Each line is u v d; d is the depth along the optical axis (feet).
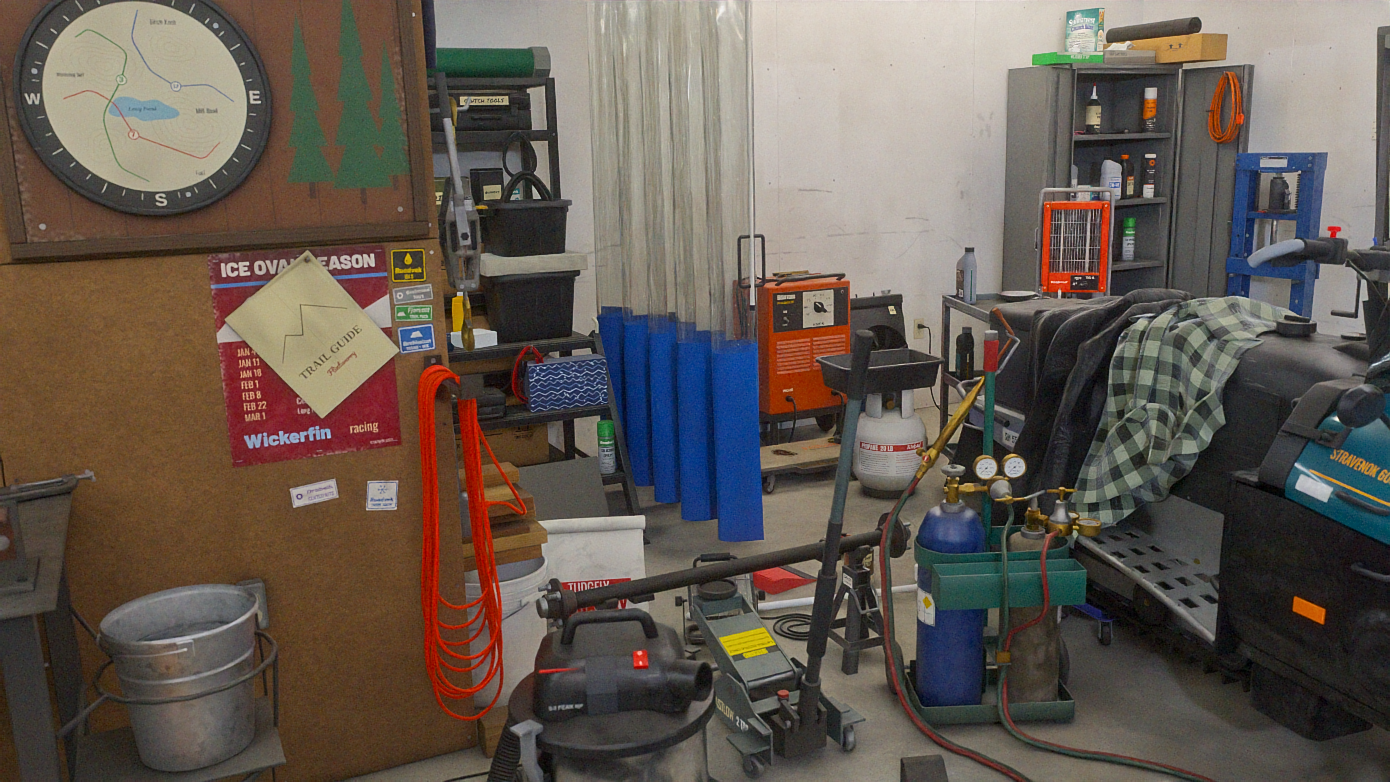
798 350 17.944
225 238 7.932
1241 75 19.222
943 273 20.738
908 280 20.422
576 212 17.442
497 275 14.343
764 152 18.675
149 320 7.876
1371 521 7.115
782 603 12.131
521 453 16.360
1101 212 16.249
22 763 5.746
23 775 5.758
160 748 6.522
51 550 6.303
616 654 7.126
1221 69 19.561
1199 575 9.724
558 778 6.985
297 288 8.226
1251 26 19.677
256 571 8.507
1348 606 7.312
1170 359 9.792
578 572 10.843
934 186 20.296
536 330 14.827
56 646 7.618
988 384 9.509
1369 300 8.571
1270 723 9.606
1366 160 18.141
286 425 8.402
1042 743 9.266
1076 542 12.697
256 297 8.115
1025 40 20.590
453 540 9.145
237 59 7.743
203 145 7.748
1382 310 8.534
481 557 8.836
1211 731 9.505
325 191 8.202
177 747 6.517
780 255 19.164
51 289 7.581
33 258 7.503
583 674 7.011
